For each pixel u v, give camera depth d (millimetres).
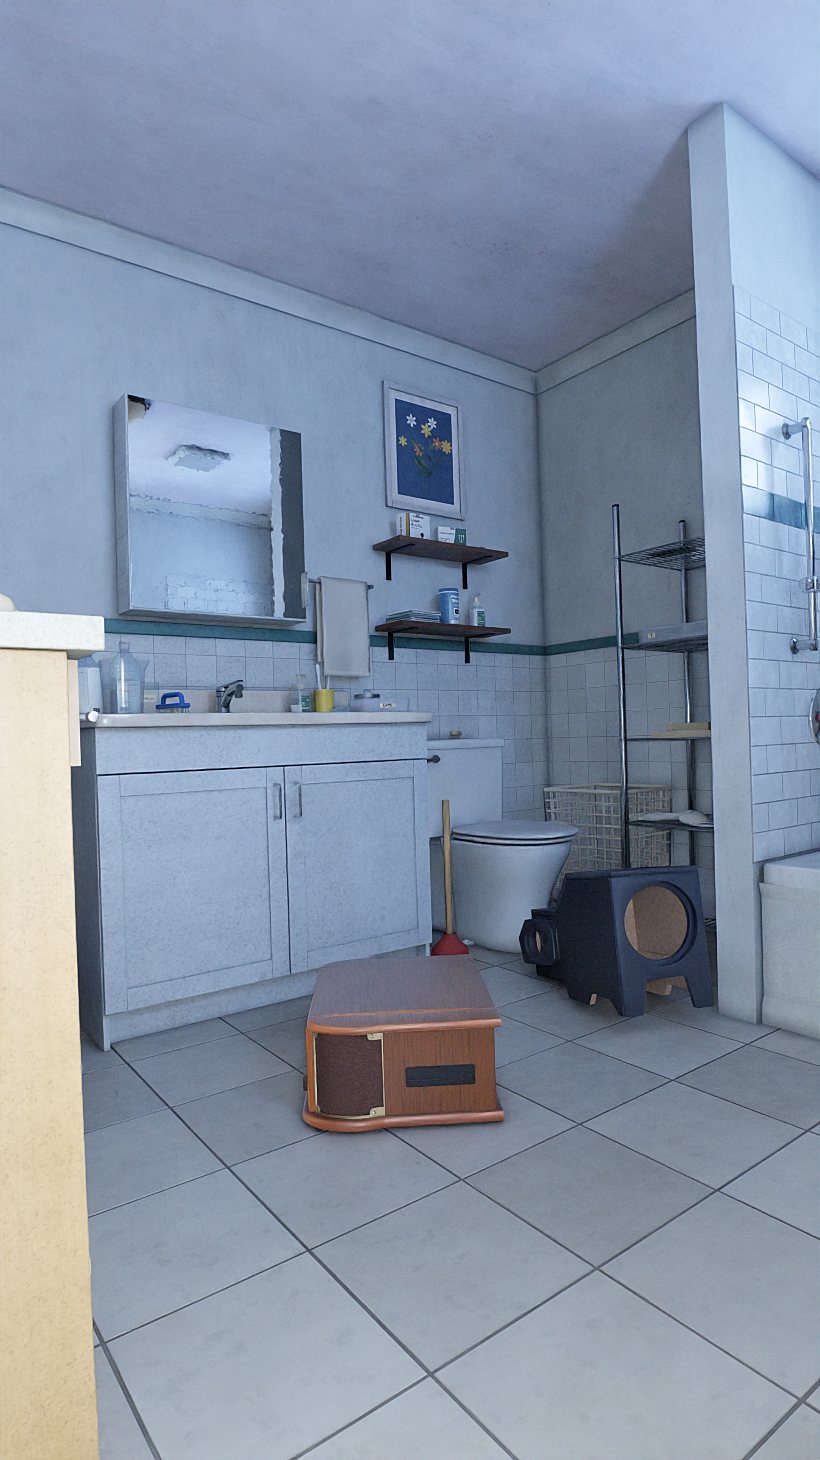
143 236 2532
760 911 2069
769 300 2162
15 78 1905
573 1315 1038
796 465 2217
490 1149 1472
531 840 2686
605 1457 825
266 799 2265
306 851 2343
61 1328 711
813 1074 1739
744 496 2050
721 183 2063
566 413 3549
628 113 2087
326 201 2408
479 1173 1391
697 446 3021
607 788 3415
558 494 3600
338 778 2406
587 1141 1489
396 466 3190
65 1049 719
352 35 1825
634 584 3275
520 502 3617
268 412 2860
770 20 1807
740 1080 1724
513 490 3592
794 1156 1407
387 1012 1624
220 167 2245
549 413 3631
